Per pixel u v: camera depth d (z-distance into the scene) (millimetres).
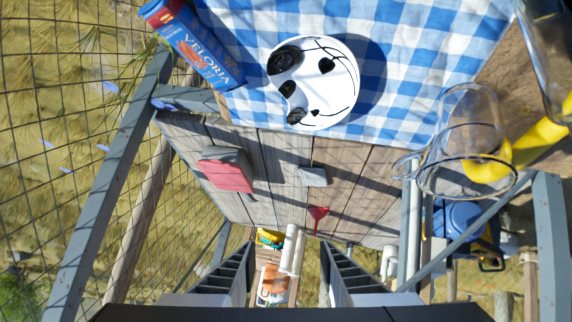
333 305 144
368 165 822
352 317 85
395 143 374
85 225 651
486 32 210
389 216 1150
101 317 85
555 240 562
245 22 255
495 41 214
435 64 252
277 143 812
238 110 380
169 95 776
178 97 771
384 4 212
